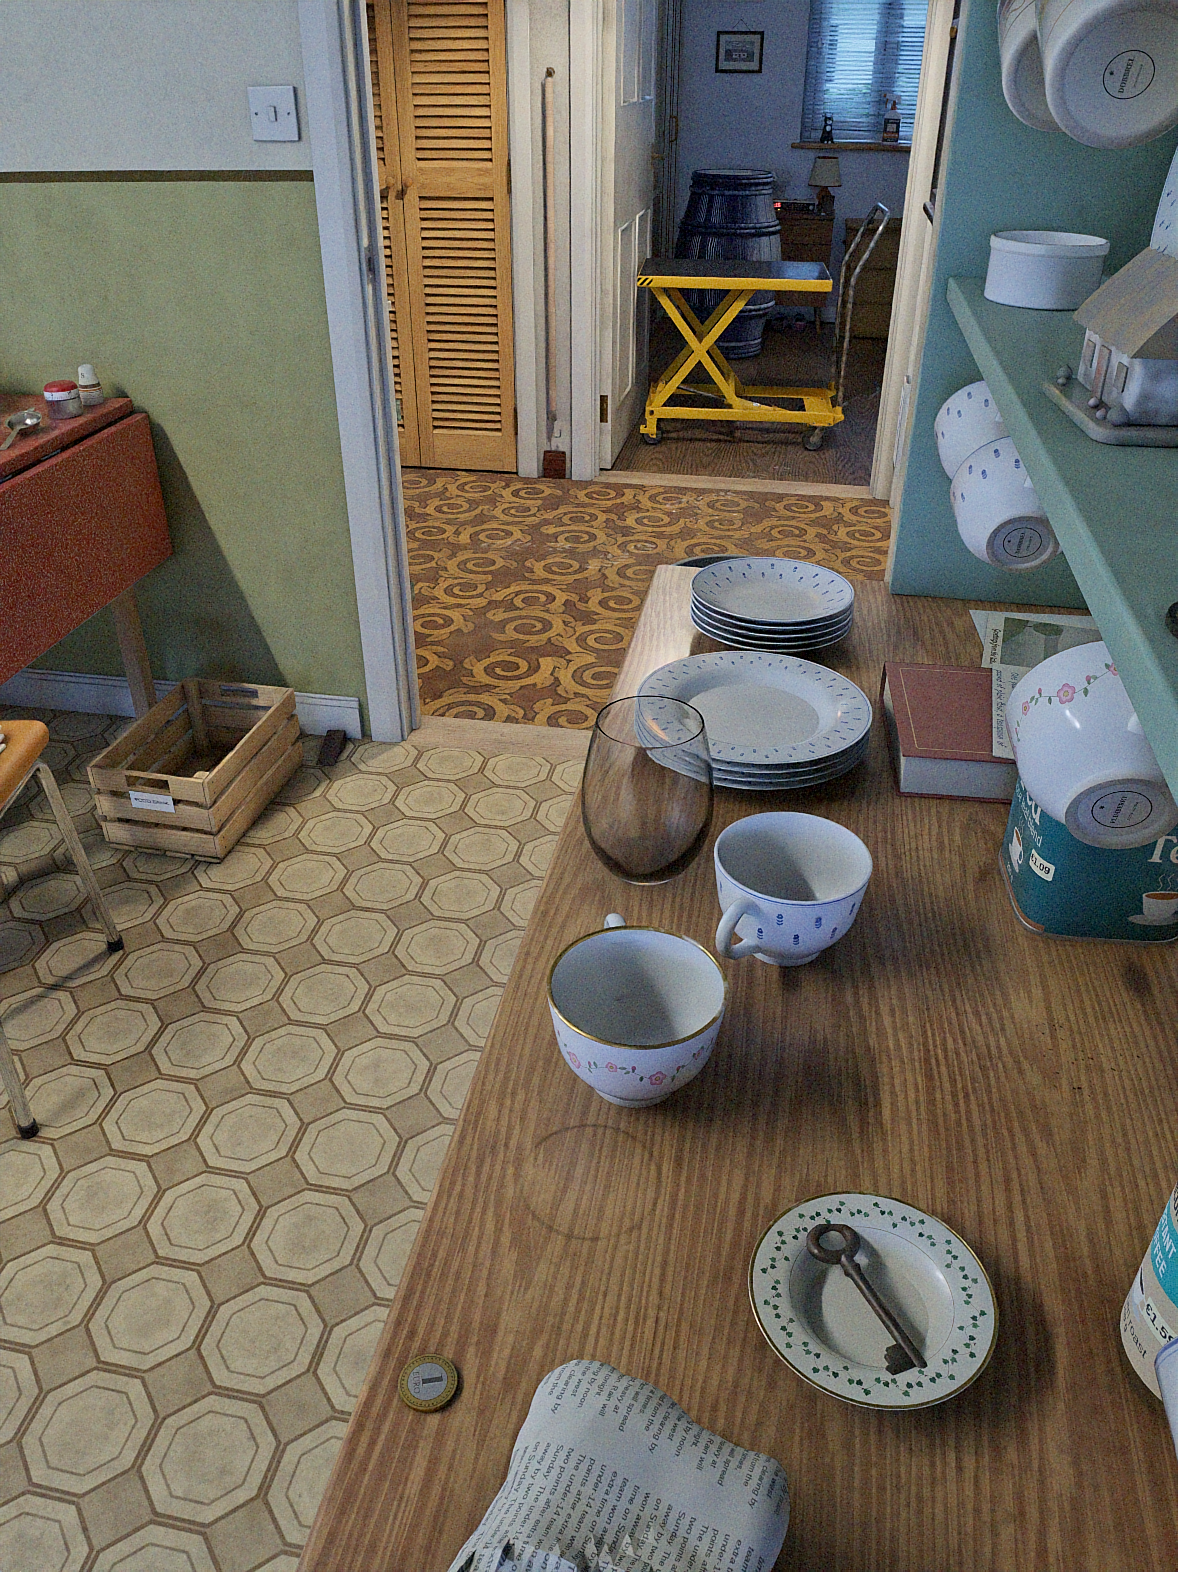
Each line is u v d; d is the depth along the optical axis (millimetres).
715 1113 572
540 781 2485
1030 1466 424
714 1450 366
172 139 2046
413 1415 442
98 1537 1201
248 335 2211
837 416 4462
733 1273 496
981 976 657
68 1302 1438
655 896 720
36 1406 1322
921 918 701
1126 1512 409
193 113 2016
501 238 3854
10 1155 1633
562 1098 580
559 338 3991
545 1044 612
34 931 2056
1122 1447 430
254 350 2224
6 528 1913
